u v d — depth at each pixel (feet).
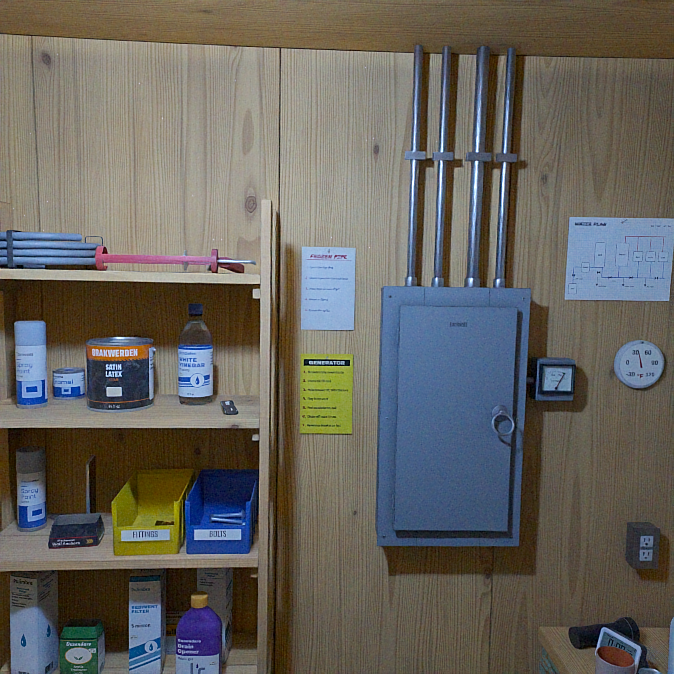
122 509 4.901
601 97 5.336
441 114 5.119
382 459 5.253
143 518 5.339
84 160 5.189
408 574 5.700
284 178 5.280
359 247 5.371
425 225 5.378
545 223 5.425
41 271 4.373
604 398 5.614
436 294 5.129
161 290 5.328
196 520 5.091
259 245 5.328
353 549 5.651
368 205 5.337
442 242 5.225
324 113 5.241
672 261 5.512
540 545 5.730
